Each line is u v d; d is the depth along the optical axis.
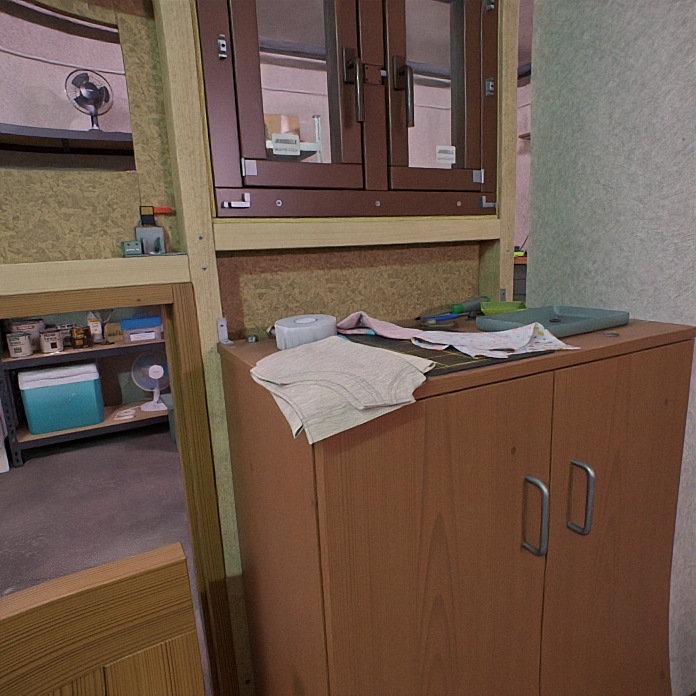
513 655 0.689
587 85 0.940
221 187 0.804
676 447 0.810
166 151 0.814
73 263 0.717
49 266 0.703
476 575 0.622
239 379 0.731
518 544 0.652
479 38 0.992
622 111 0.888
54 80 2.583
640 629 0.851
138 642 0.576
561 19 0.971
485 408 0.581
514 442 0.614
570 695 0.776
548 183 1.054
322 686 0.577
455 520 0.587
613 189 0.926
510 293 1.150
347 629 0.535
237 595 0.938
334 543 0.508
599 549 0.749
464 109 1.006
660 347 0.738
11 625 0.510
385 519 0.535
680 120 0.809
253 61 0.791
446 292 1.147
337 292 1.009
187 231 0.785
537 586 0.688
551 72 1.006
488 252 1.146
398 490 0.537
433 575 0.585
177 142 0.756
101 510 1.975
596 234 0.971
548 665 0.735
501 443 0.604
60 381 2.509
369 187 0.932
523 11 2.820
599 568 0.758
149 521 1.878
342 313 1.023
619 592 0.800
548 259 1.082
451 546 0.591
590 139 0.952
